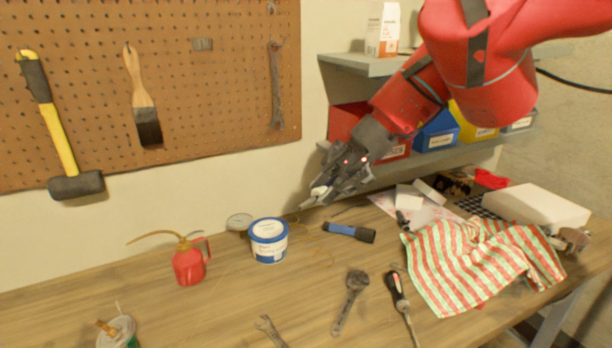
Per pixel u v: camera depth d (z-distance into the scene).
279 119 0.862
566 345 1.414
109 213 0.824
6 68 0.598
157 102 0.737
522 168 1.421
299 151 0.998
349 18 0.878
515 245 0.812
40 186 0.729
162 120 0.759
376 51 0.755
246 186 0.969
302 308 0.728
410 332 0.668
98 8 0.619
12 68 0.602
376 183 1.217
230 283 0.801
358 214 1.071
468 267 0.766
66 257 0.825
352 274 0.801
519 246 0.803
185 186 0.883
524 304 0.727
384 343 0.646
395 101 0.482
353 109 0.994
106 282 0.812
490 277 0.710
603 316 1.258
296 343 0.650
